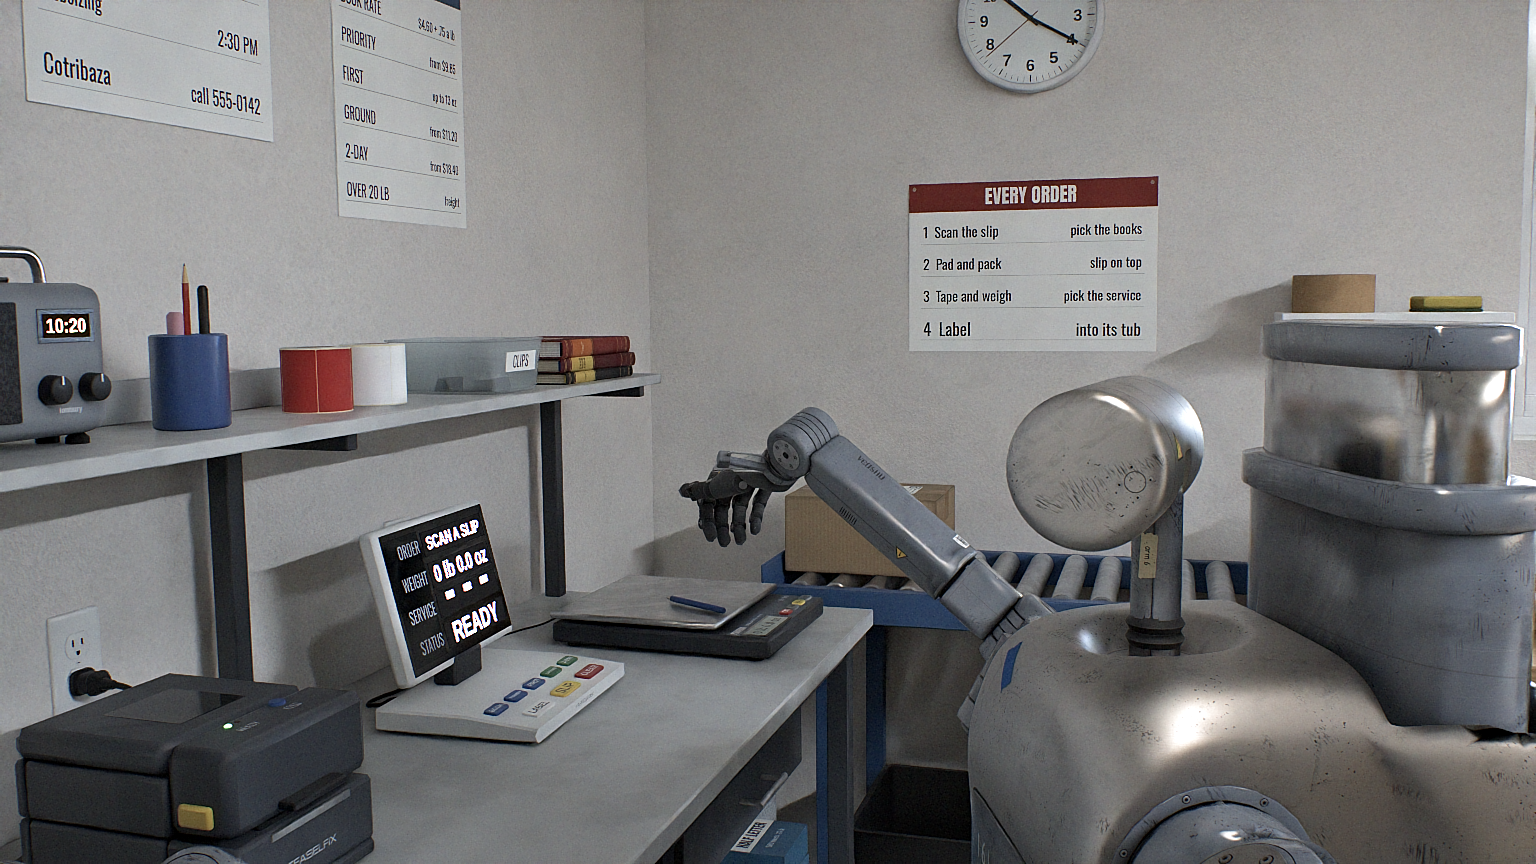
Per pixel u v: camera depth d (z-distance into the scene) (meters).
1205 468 2.685
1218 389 2.663
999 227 2.758
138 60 1.497
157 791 1.118
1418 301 2.427
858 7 2.803
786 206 2.892
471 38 2.222
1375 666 0.909
